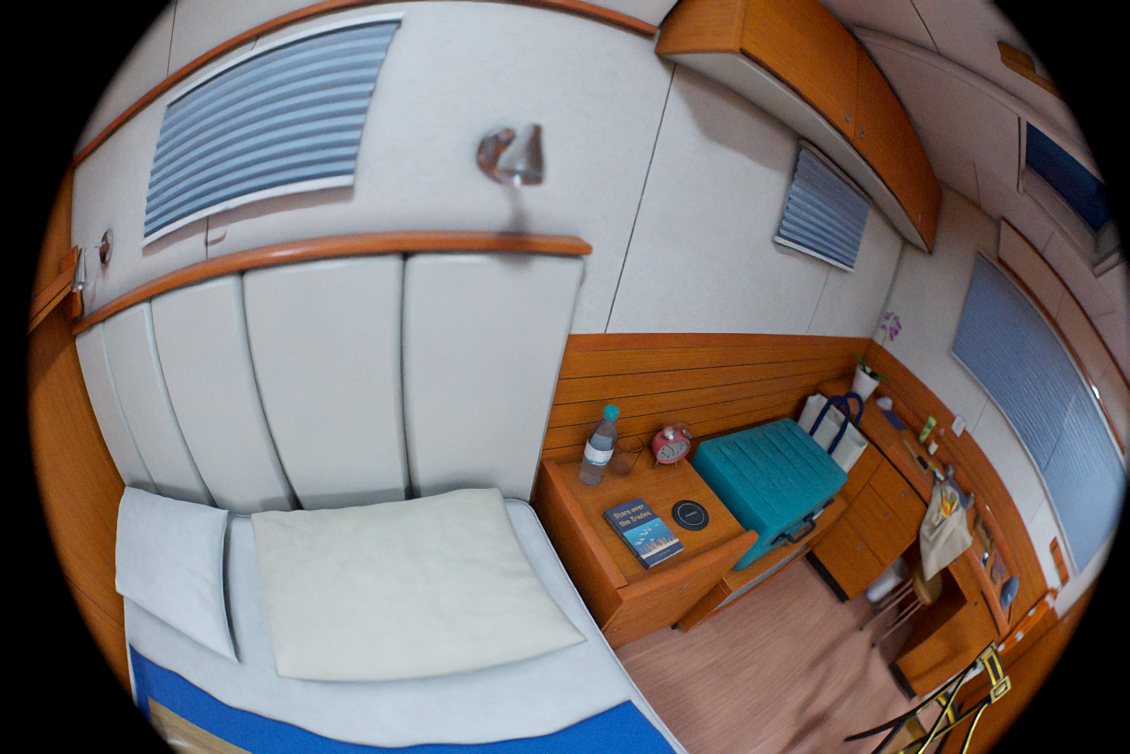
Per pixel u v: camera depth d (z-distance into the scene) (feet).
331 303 1.645
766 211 2.775
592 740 1.344
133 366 0.784
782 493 3.368
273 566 1.398
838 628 3.833
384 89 1.269
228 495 1.755
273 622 1.098
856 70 1.415
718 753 2.182
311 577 1.443
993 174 1.064
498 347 2.252
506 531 2.312
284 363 1.650
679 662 3.559
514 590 1.913
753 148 2.368
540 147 1.379
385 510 2.105
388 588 1.603
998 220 1.925
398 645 1.386
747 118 2.187
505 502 2.945
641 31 1.508
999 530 2.006
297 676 0.939
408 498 2.623
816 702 2.616
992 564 1.641
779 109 1.940
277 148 1.094
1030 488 1.416
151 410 1.029
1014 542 1.432
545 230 2.169
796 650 3.599
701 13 1.227
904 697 1.728
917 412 4.478
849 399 4.766
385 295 1.776
